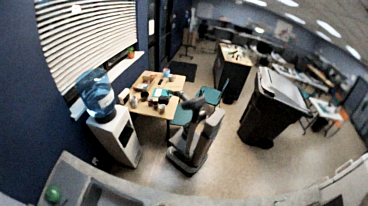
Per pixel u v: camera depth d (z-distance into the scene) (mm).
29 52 319
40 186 342
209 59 4677
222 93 2009
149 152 1710
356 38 1014
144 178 1400
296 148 1885
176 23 3828
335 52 4037
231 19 6438
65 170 551
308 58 6172
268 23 6056
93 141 1085
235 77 2520
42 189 350
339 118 1626
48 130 535
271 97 1270
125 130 1248
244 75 2455
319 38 5306
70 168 580
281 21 5712
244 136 1934
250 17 6110
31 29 279
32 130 392
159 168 1544
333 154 1631
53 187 391
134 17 1455
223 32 7026
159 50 2822
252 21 6136
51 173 483
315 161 1592
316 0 1123
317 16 1924
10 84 220
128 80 1717
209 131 926
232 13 6192
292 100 1202
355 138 1905
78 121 864
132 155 1331
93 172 626
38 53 390
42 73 457
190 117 1744
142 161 1584
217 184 1433
